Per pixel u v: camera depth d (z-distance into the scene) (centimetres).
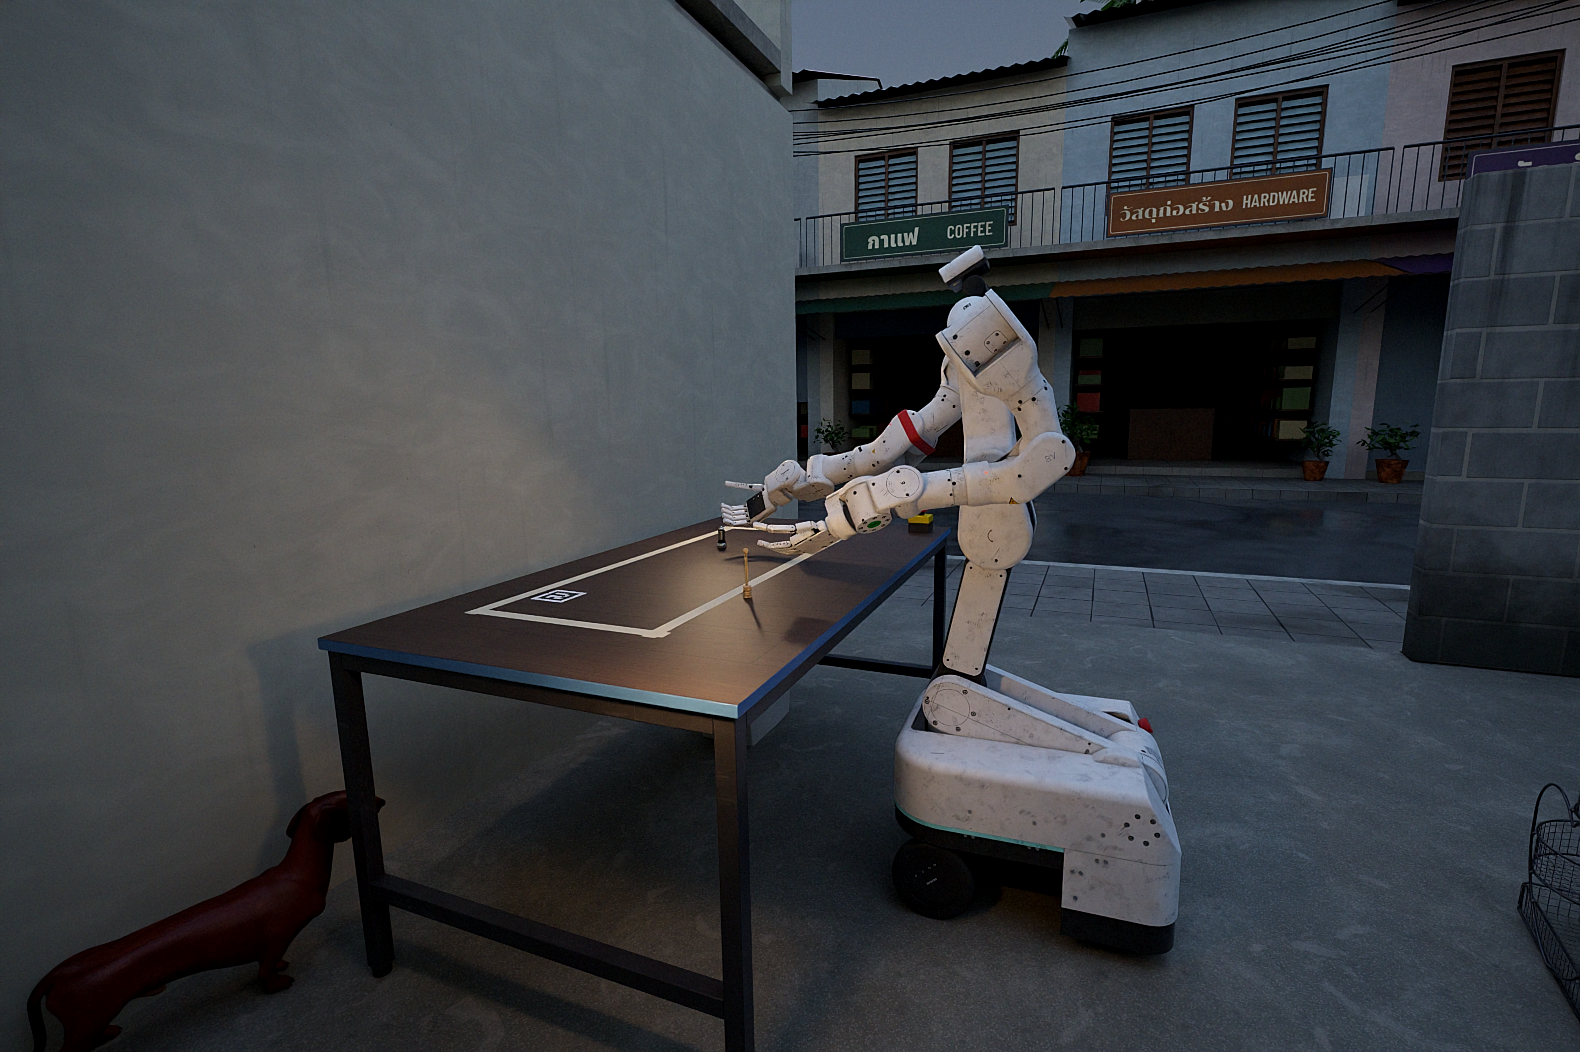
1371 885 172.7
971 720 167.8
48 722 126.8
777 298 393.3
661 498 299.8
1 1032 123.3
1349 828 195.6
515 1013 139.5
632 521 282.1
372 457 180.4
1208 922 161.2
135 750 138.6
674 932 160.4
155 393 138.6
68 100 124.9
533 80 222.9
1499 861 180.9
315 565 168.7
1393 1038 131.4
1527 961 148.8
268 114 154.3
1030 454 137.8
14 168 119.3
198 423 145.4
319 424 167.8
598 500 262.3
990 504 157.1
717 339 335.6
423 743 198.7
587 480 256.1
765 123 369.1
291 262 160.2
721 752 107.1
